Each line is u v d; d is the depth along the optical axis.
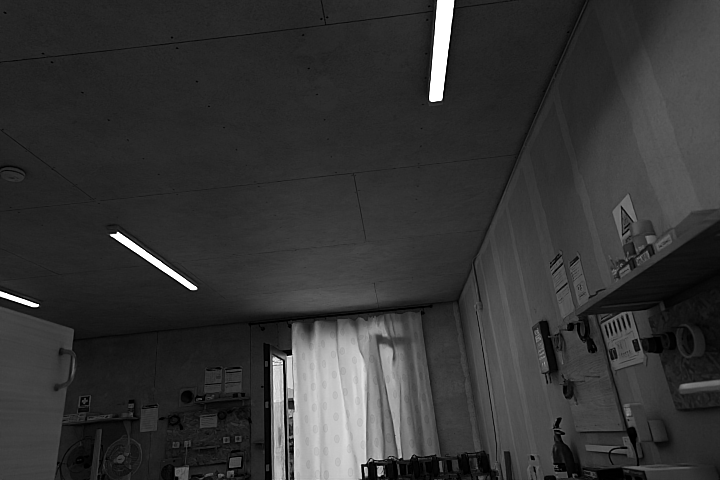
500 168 3.210
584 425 2.436
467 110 2.596
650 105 1.608
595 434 2.354
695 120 1.399
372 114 2.559
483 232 4.240
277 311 6.168
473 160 3.085
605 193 1.978
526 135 2.870
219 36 2.000
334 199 3.425
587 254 2.211
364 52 2.145
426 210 3.722
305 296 5.641
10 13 1.835
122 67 2.118
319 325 6.160
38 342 1.349
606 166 1.946
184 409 6.216
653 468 1.465
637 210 1.751
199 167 2.899
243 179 3.069
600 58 1.909
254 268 4.613
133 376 6.409
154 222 3.532
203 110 2.420
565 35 2.157
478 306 4.803
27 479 1.267
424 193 3.454
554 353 2.810
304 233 3.939
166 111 2.406
